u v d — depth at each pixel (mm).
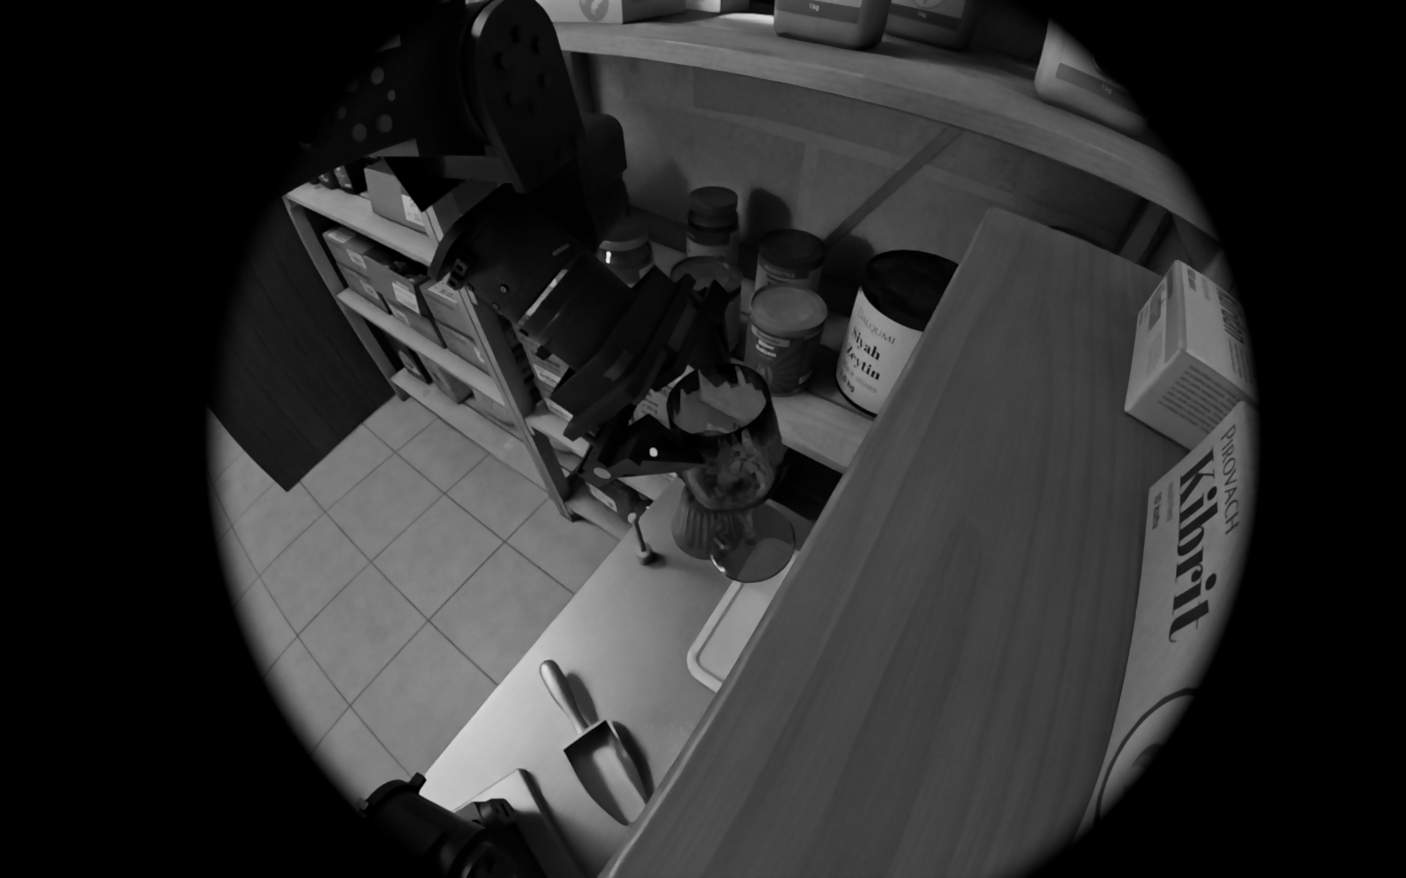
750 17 455
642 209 974
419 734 1117
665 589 540
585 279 228
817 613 96
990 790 76
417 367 1640
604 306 232
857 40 338
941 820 73
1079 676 89
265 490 1536
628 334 231
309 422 1542
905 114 606
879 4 323
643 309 244
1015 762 79
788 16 348
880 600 99
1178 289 137
